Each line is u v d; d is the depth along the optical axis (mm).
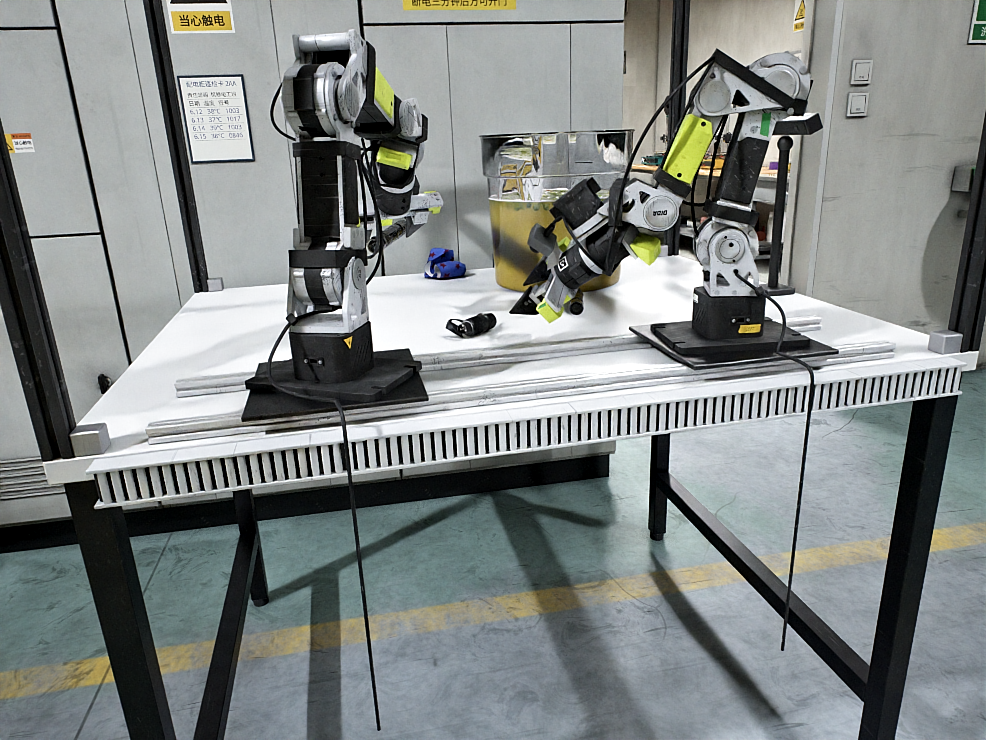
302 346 826
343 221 815
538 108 1947
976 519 2071
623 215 909
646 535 2056
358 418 805
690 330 986
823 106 2780
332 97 776
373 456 778
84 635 1723
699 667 1543
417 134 1024
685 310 1241
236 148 1830
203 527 2189
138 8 1697
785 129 1239
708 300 932
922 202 2980
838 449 2551
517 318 1232
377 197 1085
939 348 955
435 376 947
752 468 2435
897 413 2846
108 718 1468
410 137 1046
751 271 909
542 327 1168
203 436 771
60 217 1803
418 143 1025
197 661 1621
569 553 1982
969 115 2898
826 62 2738
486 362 982
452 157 1943
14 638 1723
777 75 831
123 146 1781
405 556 1999
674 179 889
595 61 1938
